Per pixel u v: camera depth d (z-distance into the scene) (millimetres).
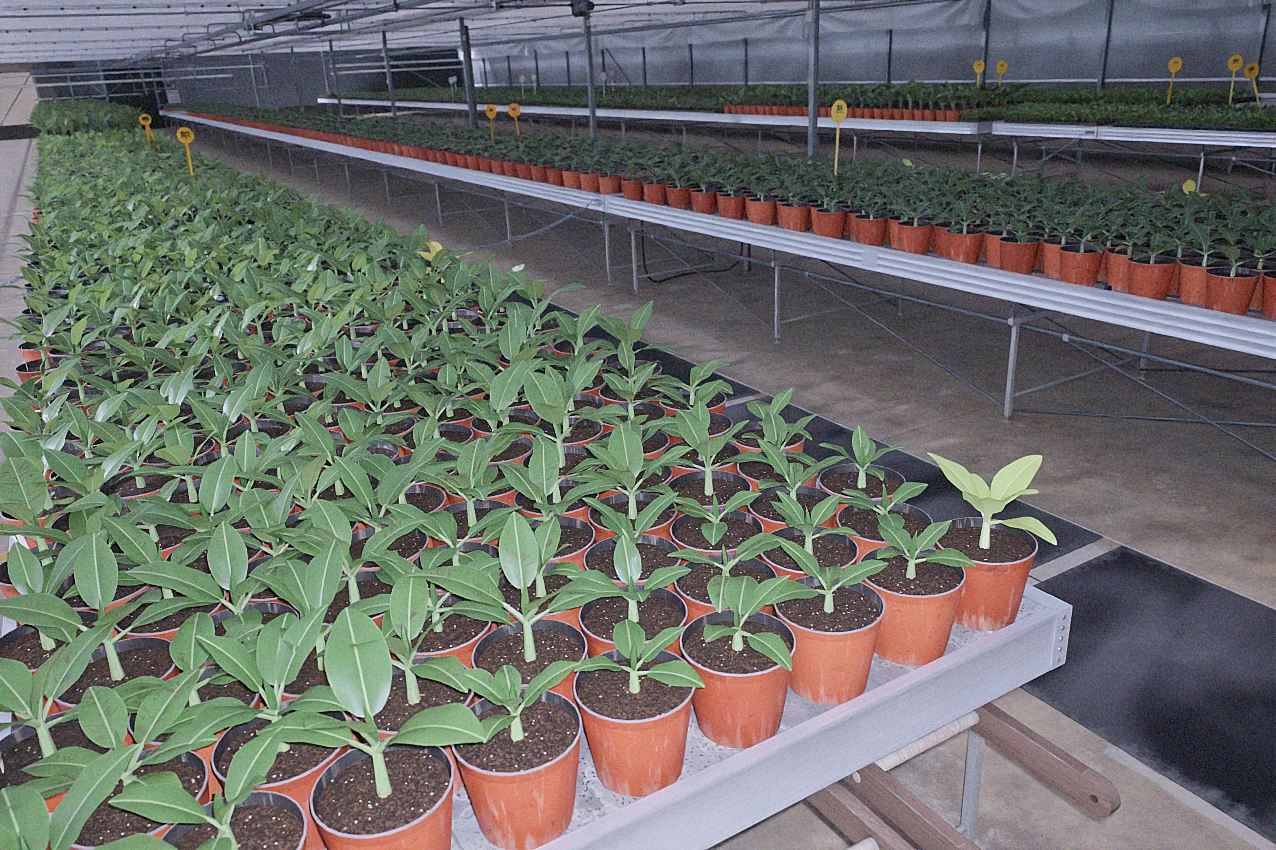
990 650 1731
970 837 2181
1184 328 3804
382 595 1524
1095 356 4336
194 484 2275
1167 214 4772
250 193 6949
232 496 1992
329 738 1247
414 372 2731
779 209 6036
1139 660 2928
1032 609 1873
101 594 1543
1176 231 4267
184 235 4981
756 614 1623
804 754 1544
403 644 1366
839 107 6193
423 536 1966
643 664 1525
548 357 2840
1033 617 1803
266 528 1678
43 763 1275
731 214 6390
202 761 1334
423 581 1517
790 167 6957
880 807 1679
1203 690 2780
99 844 1218
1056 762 1701
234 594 1613
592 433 2478
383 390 2474
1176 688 2795
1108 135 10518
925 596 1642
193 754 1350
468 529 1995
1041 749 1725
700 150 8673
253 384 2573
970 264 4682
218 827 1171
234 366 3198
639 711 1416
